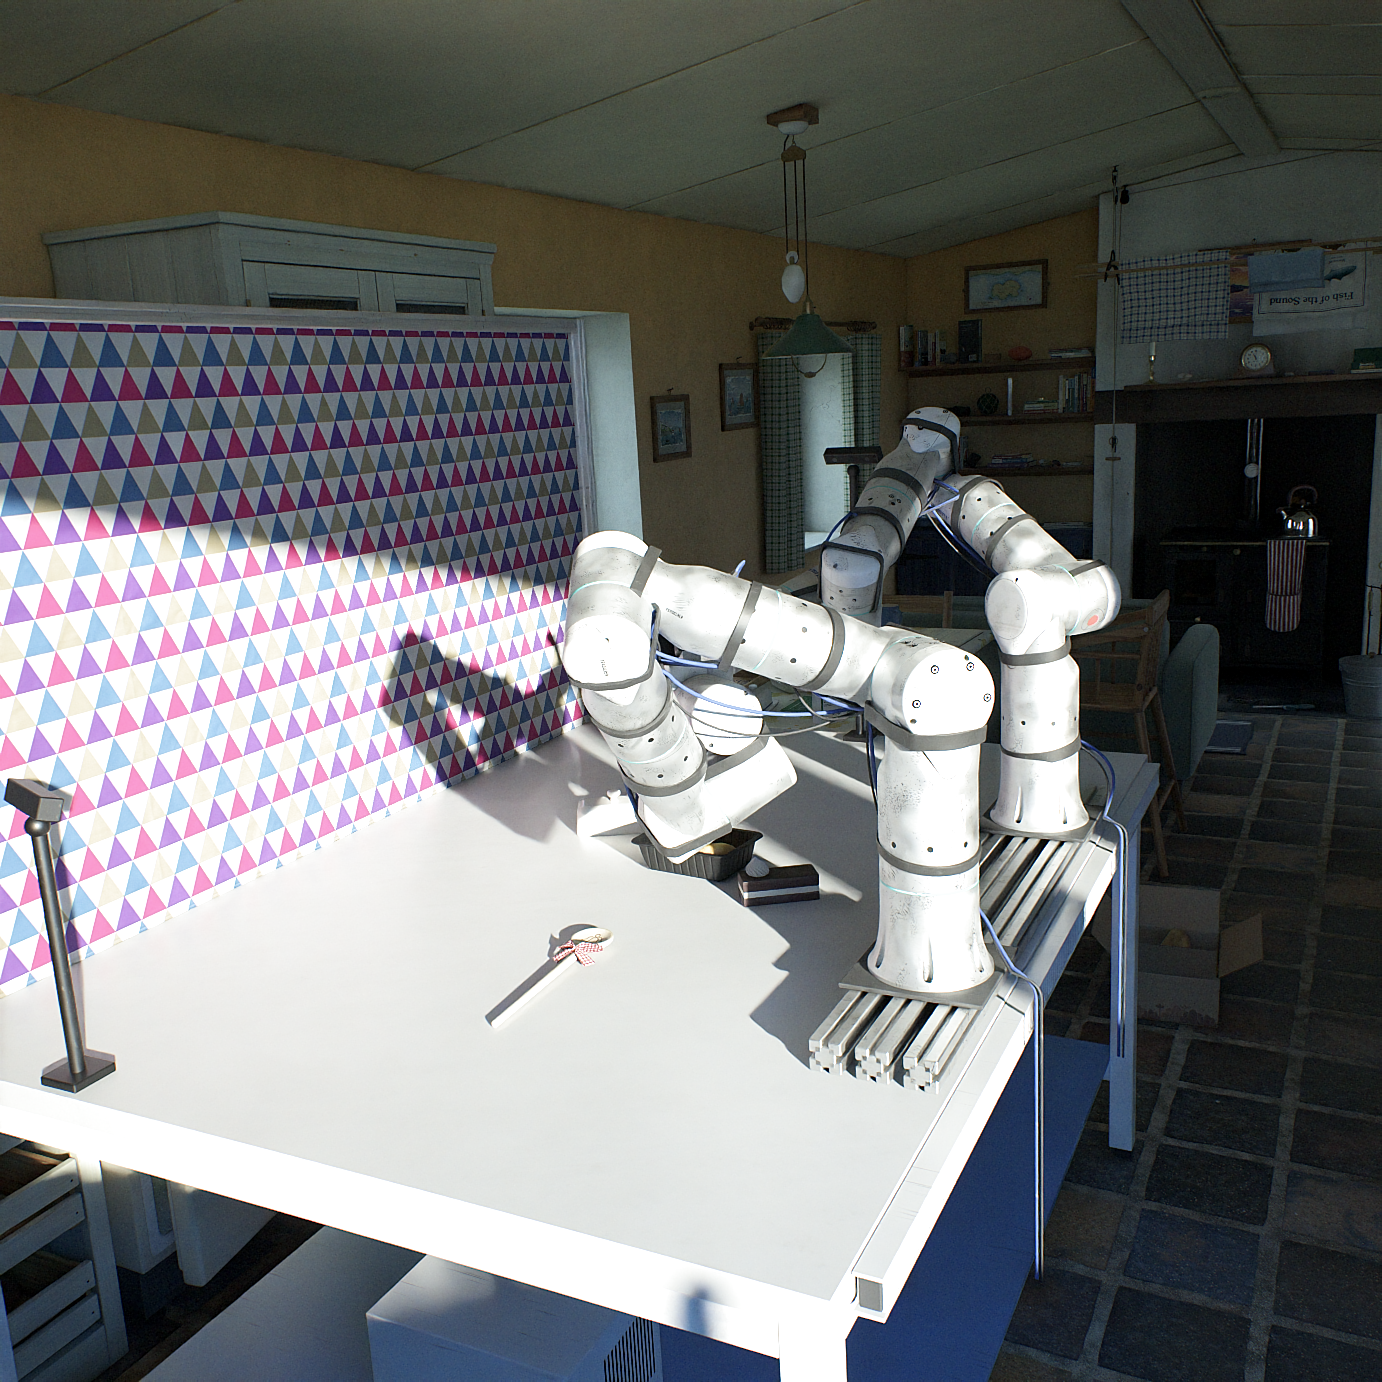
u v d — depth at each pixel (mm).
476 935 2023
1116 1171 2883
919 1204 1320
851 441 6936
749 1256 1251
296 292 2803
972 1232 2326
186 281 2678
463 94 3265
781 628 1600
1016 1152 2553
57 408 1929
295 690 2381
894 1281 1251
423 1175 1409
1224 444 7202
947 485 2363
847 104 4069
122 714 2056
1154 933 3787
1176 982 3482
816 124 4233
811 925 1992
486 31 2884
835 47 3485
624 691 1559
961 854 1642
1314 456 7024
